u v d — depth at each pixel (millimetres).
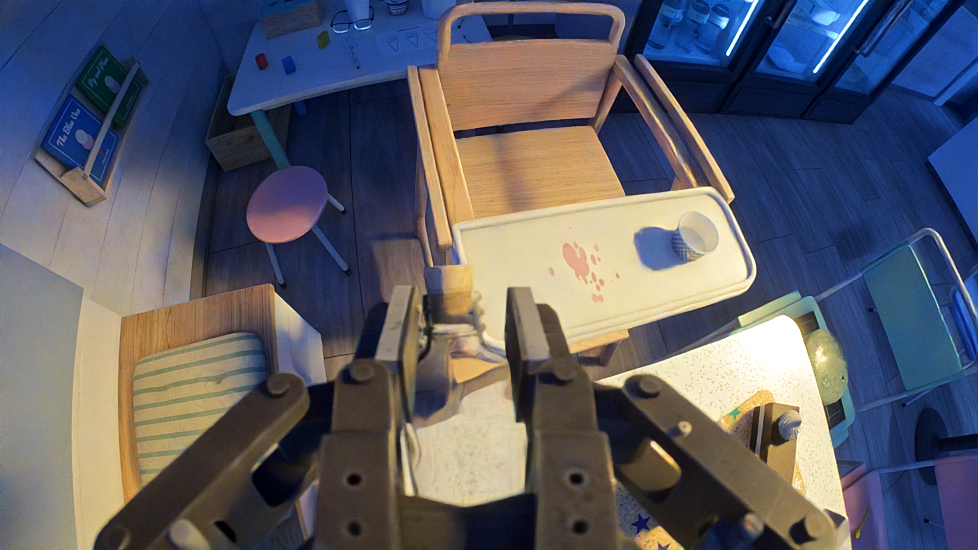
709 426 71
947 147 1765
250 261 1250
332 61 982
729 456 63
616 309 440
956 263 1605
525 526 54
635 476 82
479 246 459
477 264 450
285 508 71
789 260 1423
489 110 720
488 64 616
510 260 455
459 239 454
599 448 62
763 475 58
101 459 496
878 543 549
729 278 468
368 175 1422
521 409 100
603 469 58
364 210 1360
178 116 1067
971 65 2130
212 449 58
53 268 493
